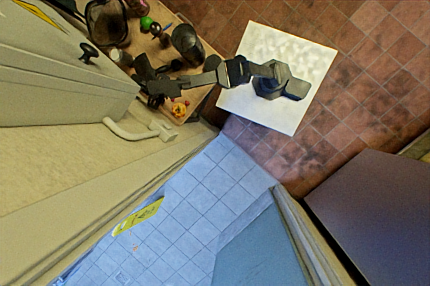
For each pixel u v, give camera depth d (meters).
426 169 0.968
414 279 0.703
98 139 0.388
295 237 1.099
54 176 0.256
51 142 0.297
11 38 0.218
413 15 1.373
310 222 1.356
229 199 1.943
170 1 1.670
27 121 0.280
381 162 1.239
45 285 0.186
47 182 0.243
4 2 0.287
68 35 0.384
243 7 1.570
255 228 1.478
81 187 0.254
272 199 1.590
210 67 0.799
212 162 1.897
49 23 0.358
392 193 1.020
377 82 1.499
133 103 0.710
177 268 2.253
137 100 0.773
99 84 0.346
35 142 0.277
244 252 1.361
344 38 1.481
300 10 1.498
